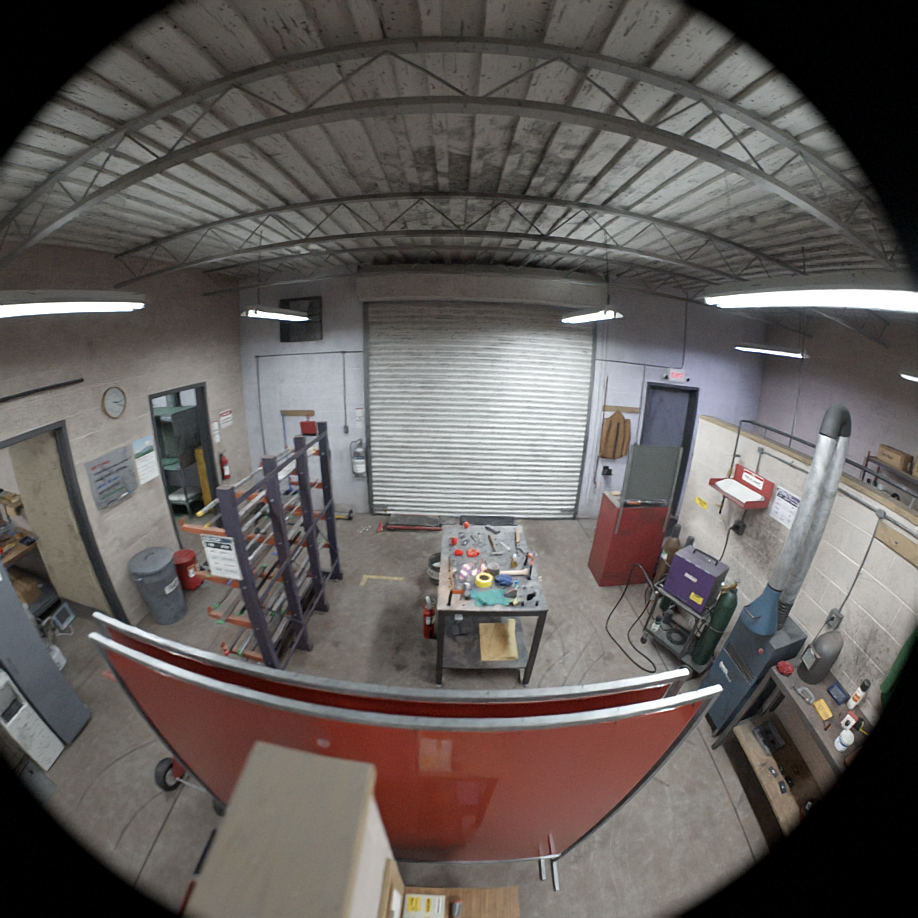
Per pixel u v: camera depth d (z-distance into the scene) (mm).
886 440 2088
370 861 334
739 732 1436
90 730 1499
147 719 820
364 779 345
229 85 748
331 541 3795
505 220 2751
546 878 1048
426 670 2750
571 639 3016
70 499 2229
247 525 2673
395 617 3393
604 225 2495
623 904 749
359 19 566
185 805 1283
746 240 1918
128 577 2772
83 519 2275
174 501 5059
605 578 3713
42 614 2413
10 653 1056
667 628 2764
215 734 771
